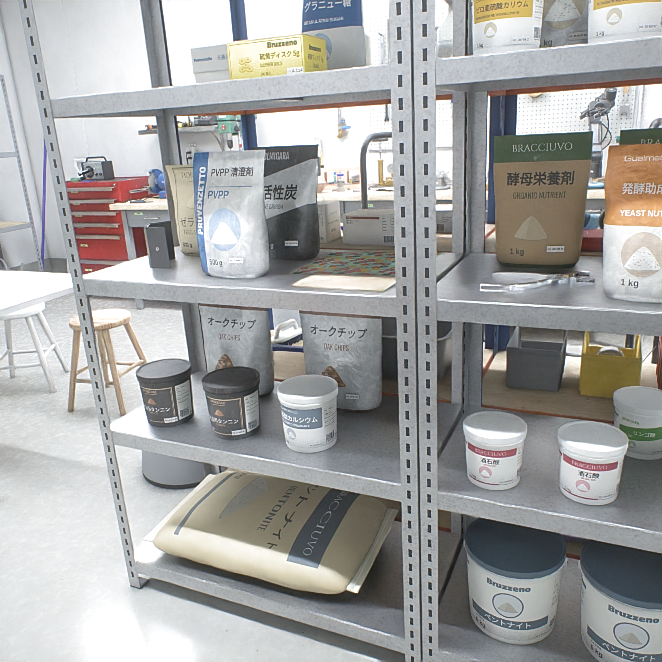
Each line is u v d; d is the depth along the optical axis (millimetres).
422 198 1180
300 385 1591
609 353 1899
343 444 1599
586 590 1436
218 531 1806
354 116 4497
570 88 1842
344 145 4595
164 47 1827
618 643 1387
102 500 2406
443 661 1511
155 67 1851
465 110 1509
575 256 1405
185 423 1769
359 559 1724
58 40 5363
